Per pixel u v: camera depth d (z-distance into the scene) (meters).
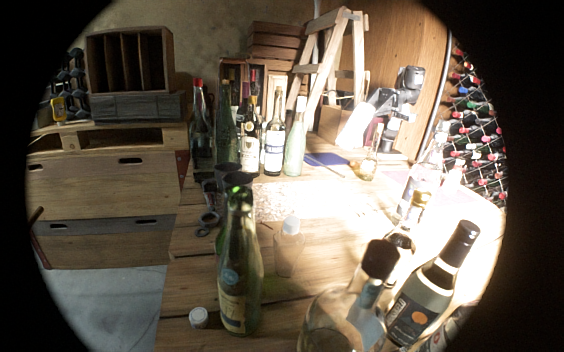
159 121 0.993
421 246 0.497
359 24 0.915
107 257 1.292
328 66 0.985
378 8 1.281
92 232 1.182
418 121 1.263
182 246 0.455
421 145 1.363
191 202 0.613
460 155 1.067
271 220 0.559
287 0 1.513
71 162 0.968
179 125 1.023
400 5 1.091
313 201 0.661
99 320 1.012
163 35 0.831
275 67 1.426
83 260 1.260
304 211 0.608
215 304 0.342
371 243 0.174
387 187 0.790
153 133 1.714
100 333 0.947
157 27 0.810
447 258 0.226
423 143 1.293
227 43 1.580
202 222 0.512
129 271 1.344
